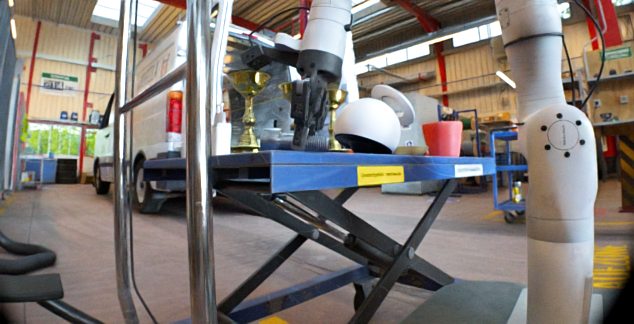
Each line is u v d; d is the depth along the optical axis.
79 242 2.182
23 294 0.316
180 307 1.195
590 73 3.033
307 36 0.495
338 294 1.348
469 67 10.882
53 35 11.091
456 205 4.306
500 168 2.816
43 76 10.724
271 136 0.491
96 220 3.200
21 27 10.295
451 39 11.477
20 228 2.487
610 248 1.616
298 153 0.376
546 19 0.423
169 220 3.365
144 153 3.831
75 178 10.710
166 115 3.315
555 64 0.446
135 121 4.331
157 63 3.973
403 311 1.151
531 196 0.409
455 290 0.613
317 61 0.478
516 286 0.600
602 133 2.792
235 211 4.123
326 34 0.482
